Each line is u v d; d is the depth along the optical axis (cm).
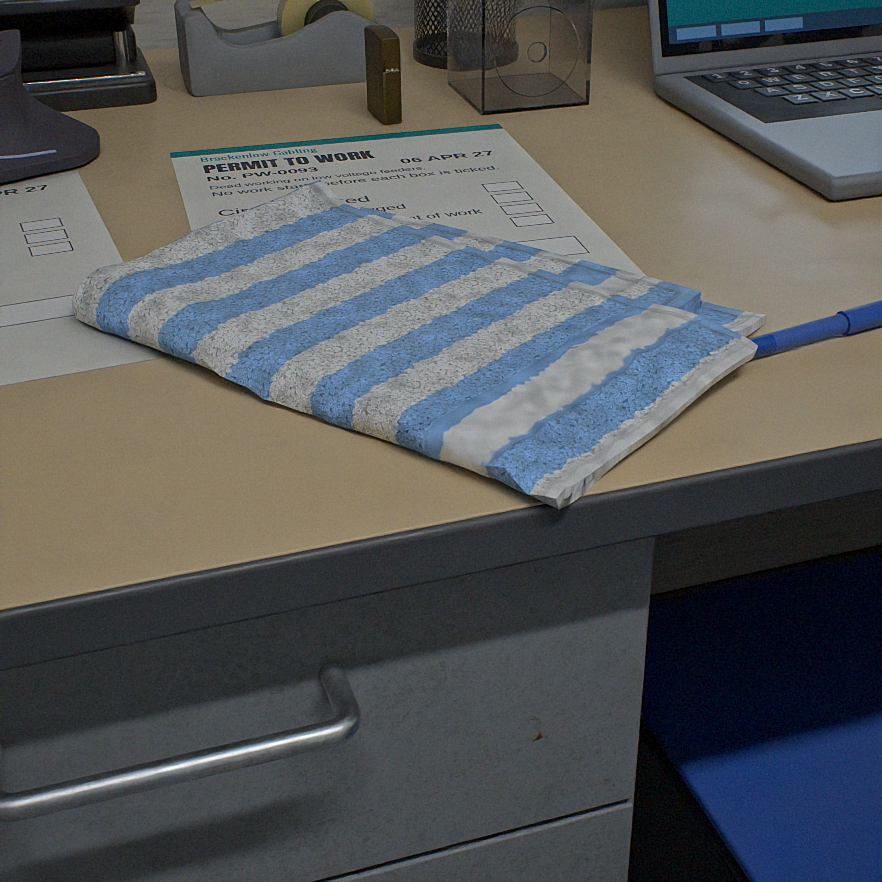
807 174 78.2
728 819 77.1
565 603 56.9
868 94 89.2
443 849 62.0
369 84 90.8
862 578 95.8
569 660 58.5
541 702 59.1
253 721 54.5
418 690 56.5
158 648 51.3
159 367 60.2
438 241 68.1
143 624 47.2
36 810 48.2
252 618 48.6
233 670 53.0
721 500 53.2
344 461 53.3
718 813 77.4
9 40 80.1
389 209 76.4
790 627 91.3
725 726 83.3
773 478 53.5
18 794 48.3
